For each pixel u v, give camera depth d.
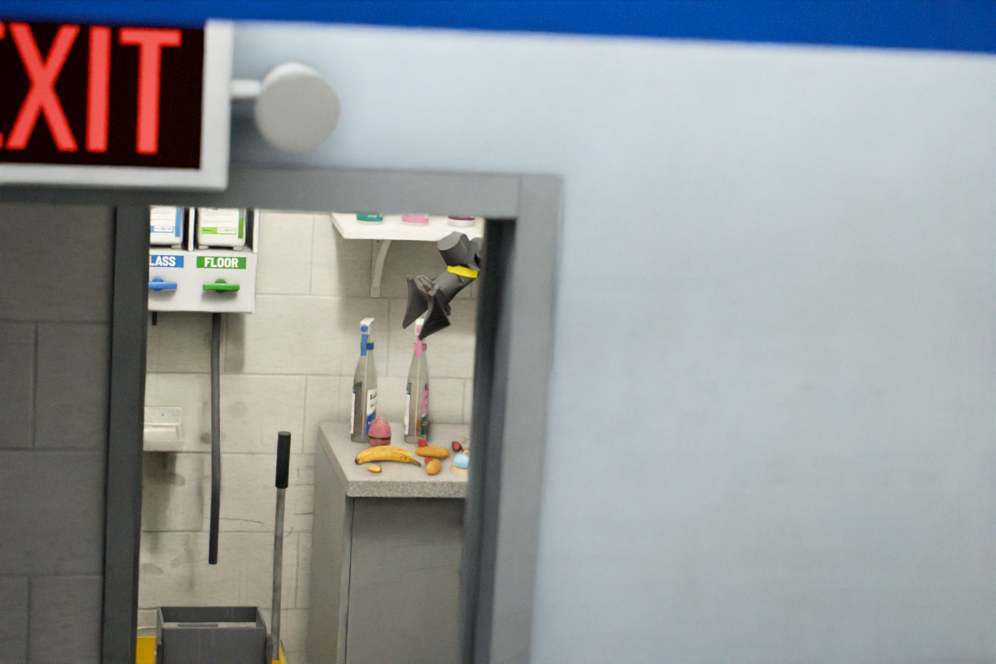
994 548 2.844
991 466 2.822
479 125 2.636
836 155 2.715
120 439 4.110
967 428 2.808
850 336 2.760
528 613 2.749
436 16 1.442
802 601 2.814
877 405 2.782
